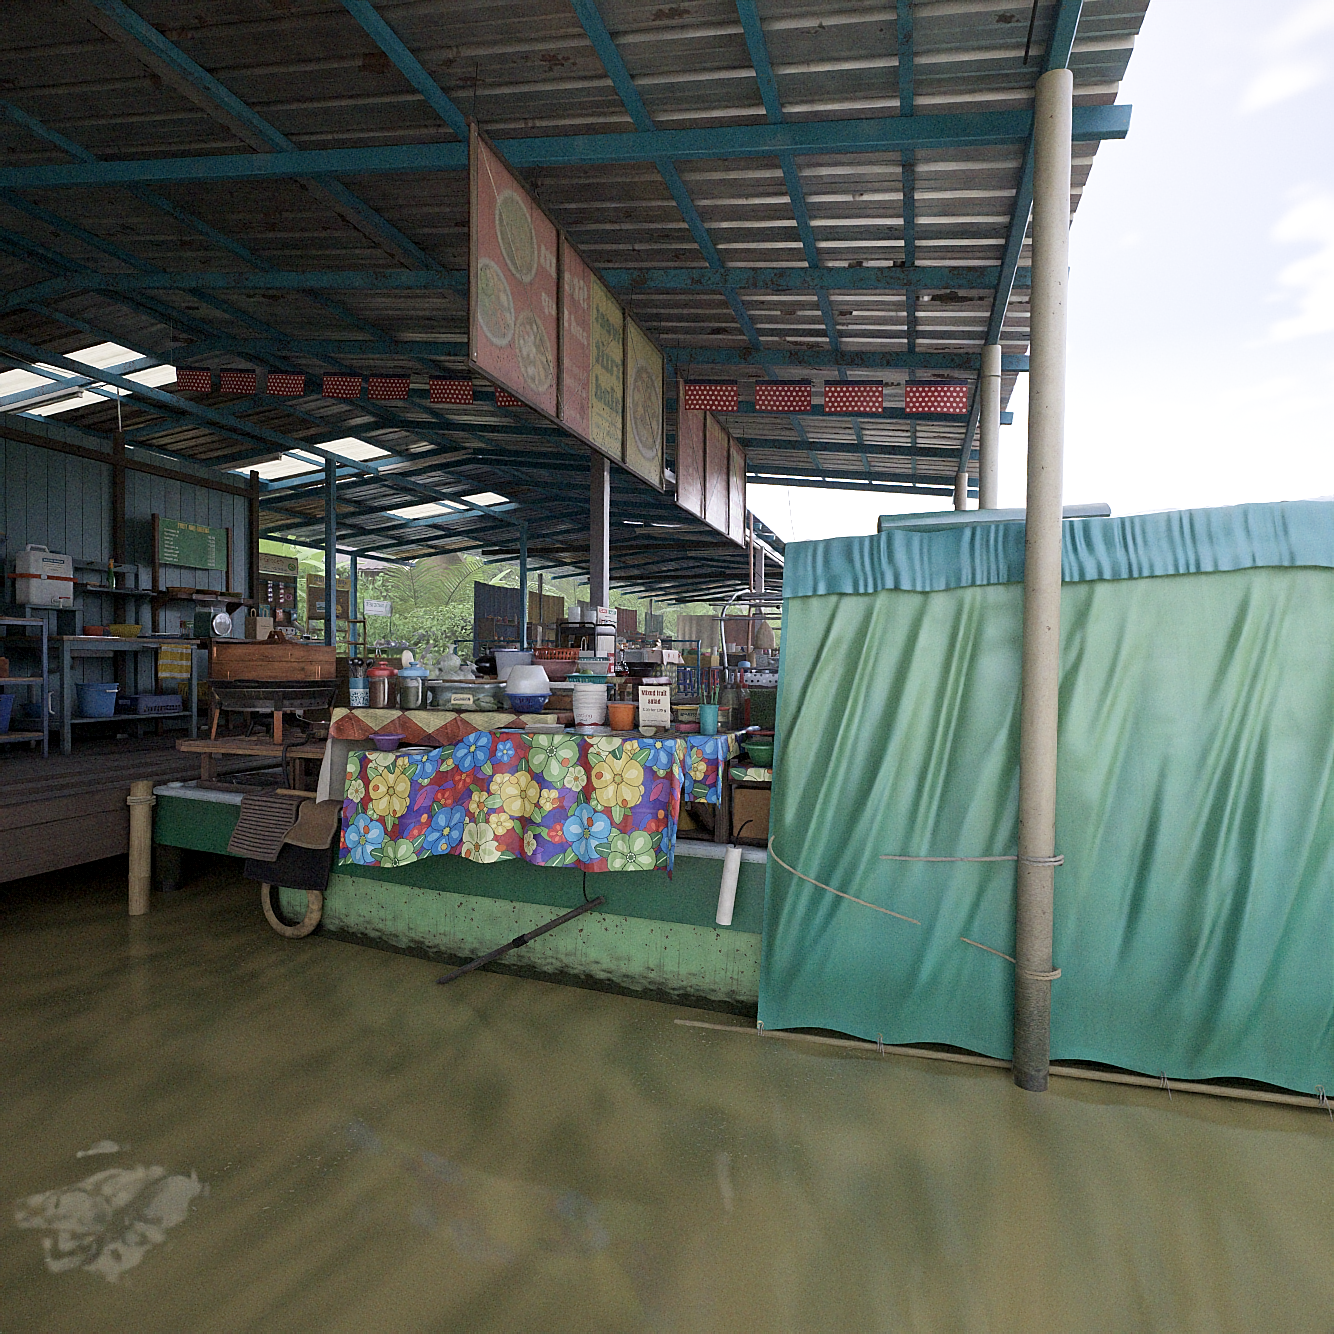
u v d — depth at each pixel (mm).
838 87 2646
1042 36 2336
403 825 2789
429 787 2790
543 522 13914
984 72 2503
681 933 2720
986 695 2352
